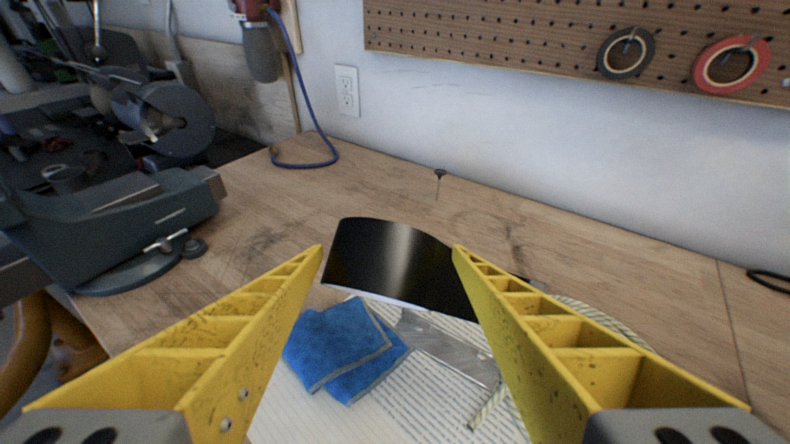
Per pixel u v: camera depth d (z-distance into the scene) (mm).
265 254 469
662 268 451
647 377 66
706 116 397
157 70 1141
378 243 142
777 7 307
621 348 69
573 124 491
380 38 582
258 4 632
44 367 1210
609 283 427
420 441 277
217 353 67
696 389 57
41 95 1403
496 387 315
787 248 416
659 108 420
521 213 558
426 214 554
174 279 427
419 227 524
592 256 470
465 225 529
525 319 82
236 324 82
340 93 735
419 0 506
